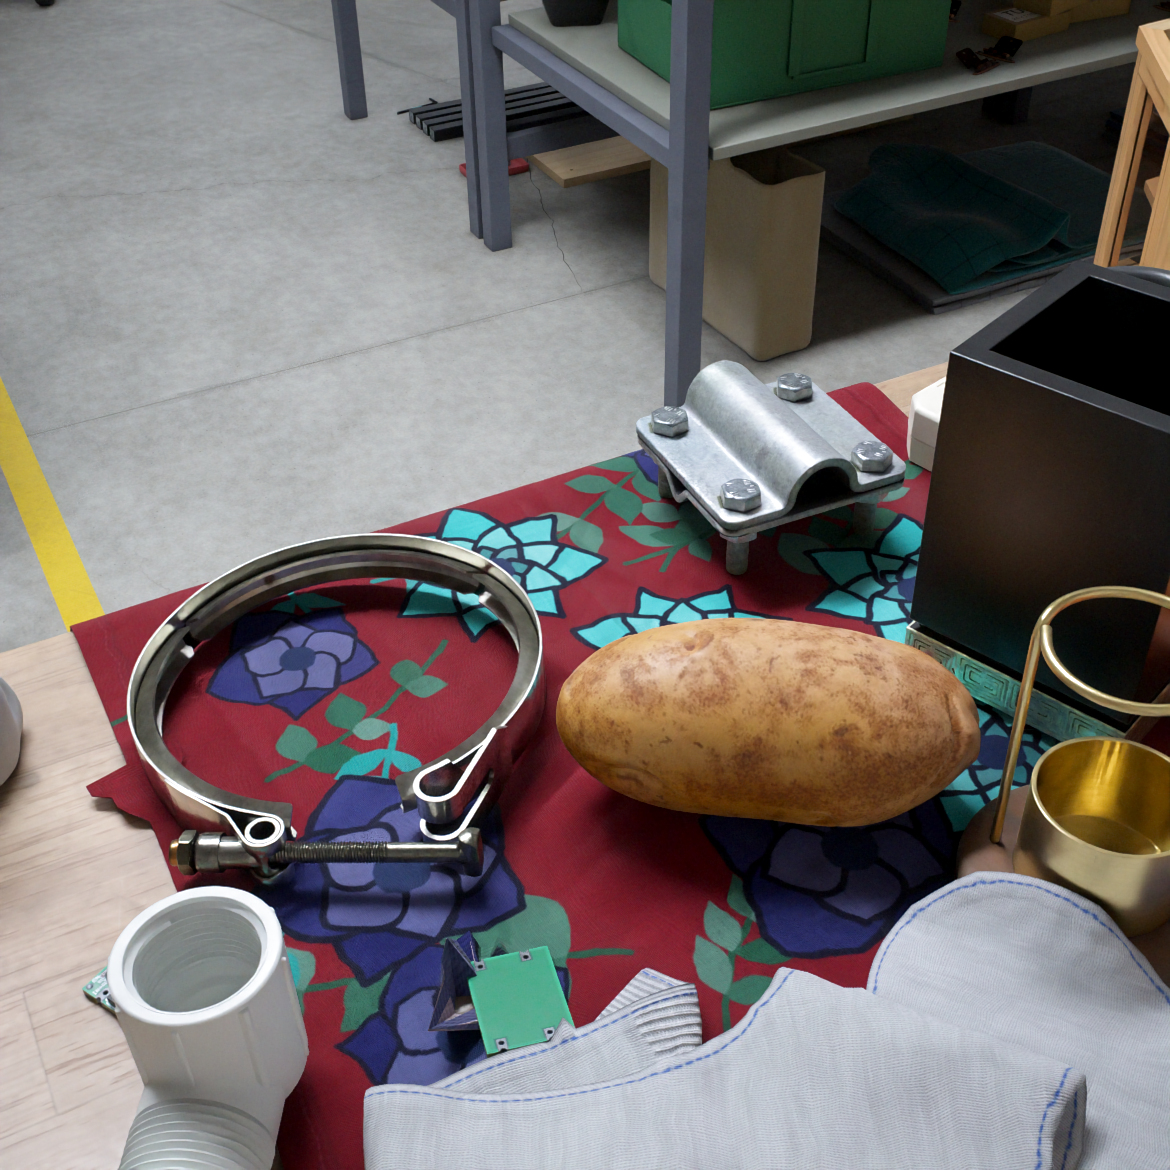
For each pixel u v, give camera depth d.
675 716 0.422
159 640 0.500
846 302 2.598
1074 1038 0.390
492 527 0.572
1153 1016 0.393
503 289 2.652
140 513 2.138
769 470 0.535
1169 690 0.476
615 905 0.431
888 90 2.225
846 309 2.579
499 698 0.499
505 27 2.519
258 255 2.768
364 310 2.599
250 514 2.133
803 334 2.451
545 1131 0.368
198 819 0.444
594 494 0.588
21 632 1.937
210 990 0.378
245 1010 0.341
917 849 0.446
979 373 0.430
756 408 0.551
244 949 0.371
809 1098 0.371
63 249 2.797
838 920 0.425
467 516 0.576
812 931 0.423
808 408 0.579
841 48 2.204
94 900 0.437
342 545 0.536
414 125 3.244
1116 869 0.393
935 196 2.763
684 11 1.932
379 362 2.460
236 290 2.662
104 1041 0.399
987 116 3.238
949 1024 0.380
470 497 2.158
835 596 0.539
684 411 0.569
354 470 2.216
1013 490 0.441
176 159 3.116
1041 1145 0.356
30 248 2.801
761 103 2.192
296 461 2.236
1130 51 2.335
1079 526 0.431
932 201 2.756
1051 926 0.402
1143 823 0.434
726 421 0.558
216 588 0.519
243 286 2.674
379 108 3.322
